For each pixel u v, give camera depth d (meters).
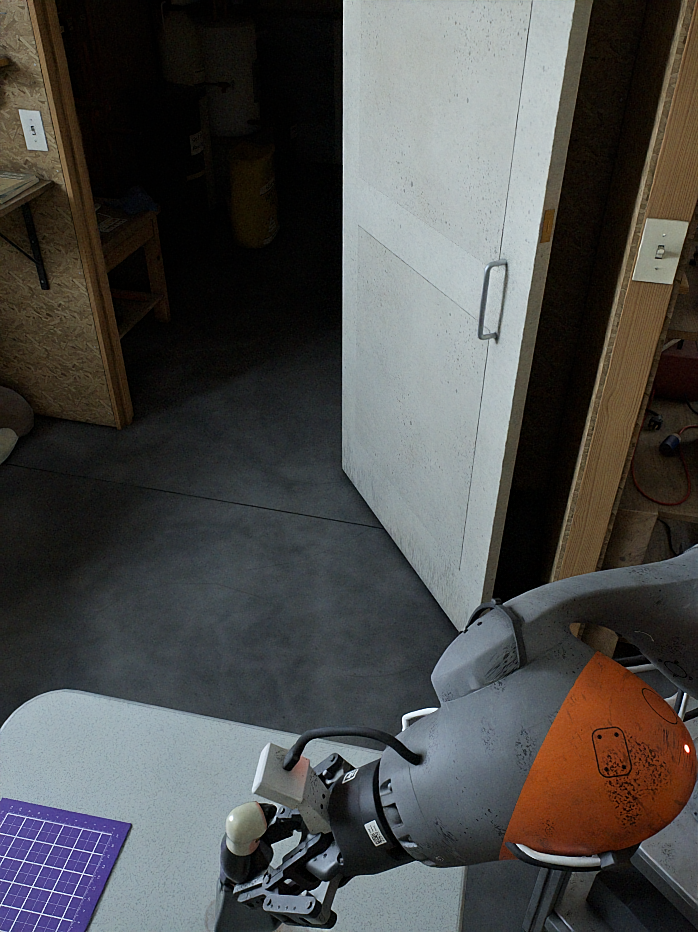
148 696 2.009
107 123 3.887
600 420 1.604
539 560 2.425
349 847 0.567
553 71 1.279
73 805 0.996
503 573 2.378
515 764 0.473
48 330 2.772
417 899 0.909
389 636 2.176
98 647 2.134
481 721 0.491
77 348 2.788
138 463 2.801
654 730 0.470
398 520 2.391
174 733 1.081
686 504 1.790
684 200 1.320
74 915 0.889
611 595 0.534
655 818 0.456
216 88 4.565
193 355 3.433
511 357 1.598
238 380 3.268
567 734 0.466
